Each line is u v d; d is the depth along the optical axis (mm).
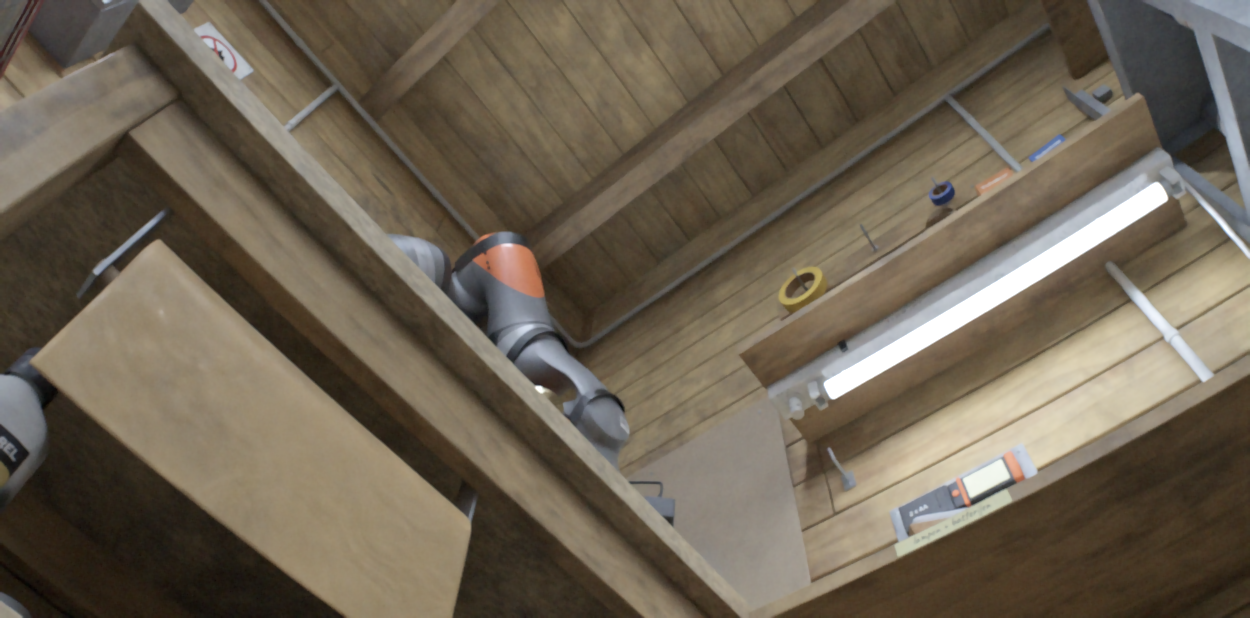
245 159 547
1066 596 708
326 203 564
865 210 1702
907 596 714
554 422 681
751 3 1884
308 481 448
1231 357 868
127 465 734
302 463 451
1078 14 1409
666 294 2108
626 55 1970
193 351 423
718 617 804
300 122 1649
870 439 1219
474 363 637
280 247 538
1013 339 1150
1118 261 1084
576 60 1984
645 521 732
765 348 1201
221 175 521
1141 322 1001
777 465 1314
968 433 1091
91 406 350
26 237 593
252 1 1714
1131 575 690
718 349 1724
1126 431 607
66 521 790
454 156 2145
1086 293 1106
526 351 1195
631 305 2224
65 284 617
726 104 1853
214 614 863
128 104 470
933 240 1085
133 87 480
